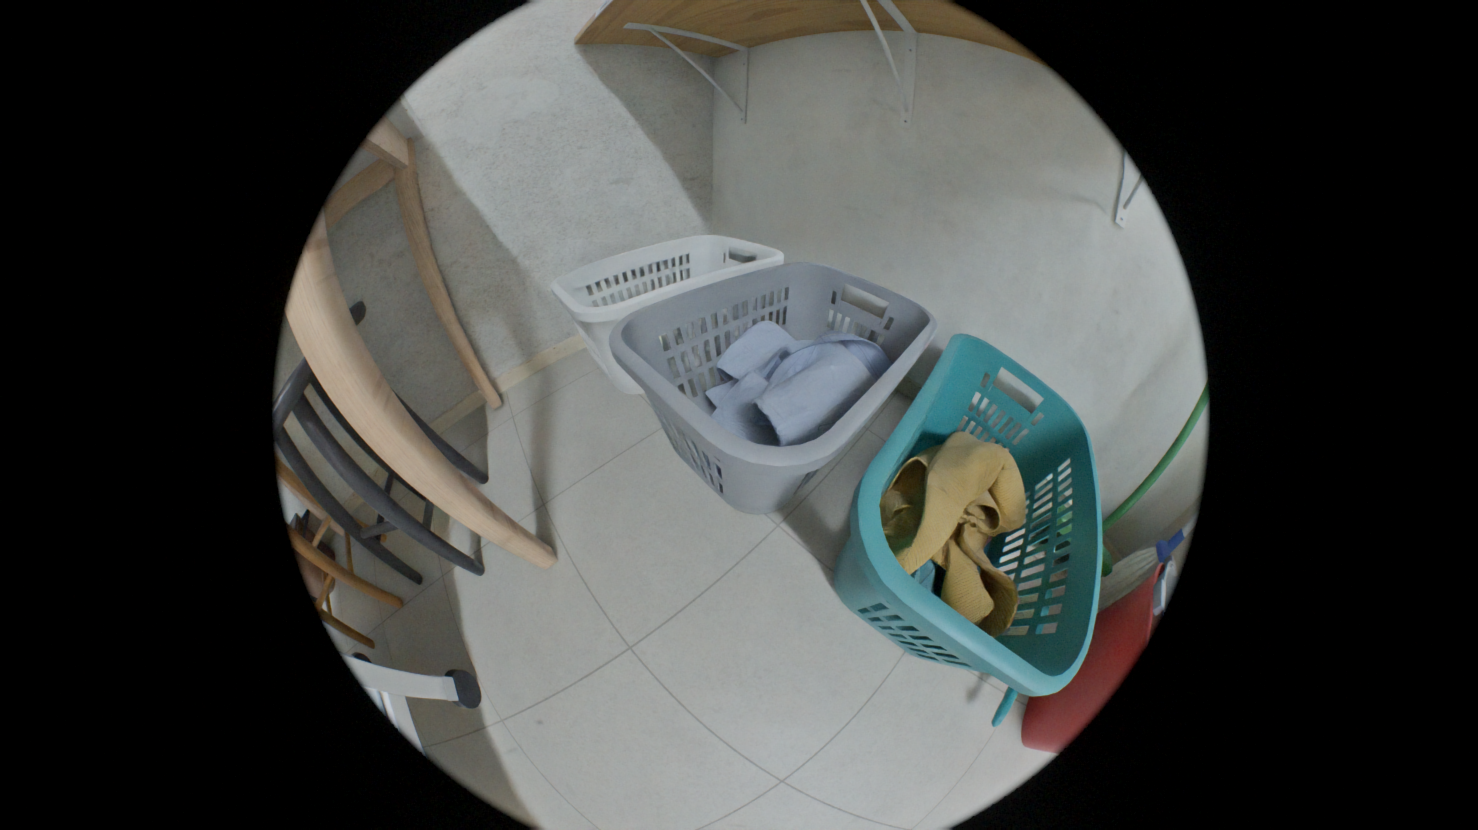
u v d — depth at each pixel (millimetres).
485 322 511
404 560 268
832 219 563
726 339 718
